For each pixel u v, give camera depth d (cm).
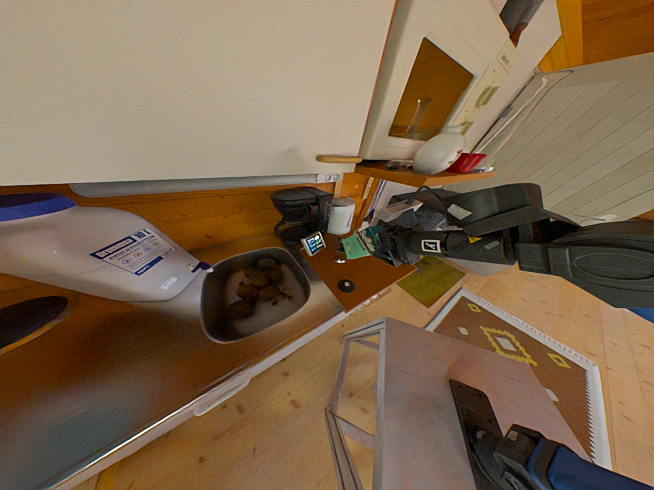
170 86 15.4
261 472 56.3
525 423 27.7
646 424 72.0
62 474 19.7
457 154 26.5
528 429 20.7
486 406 28.8
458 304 124.1
